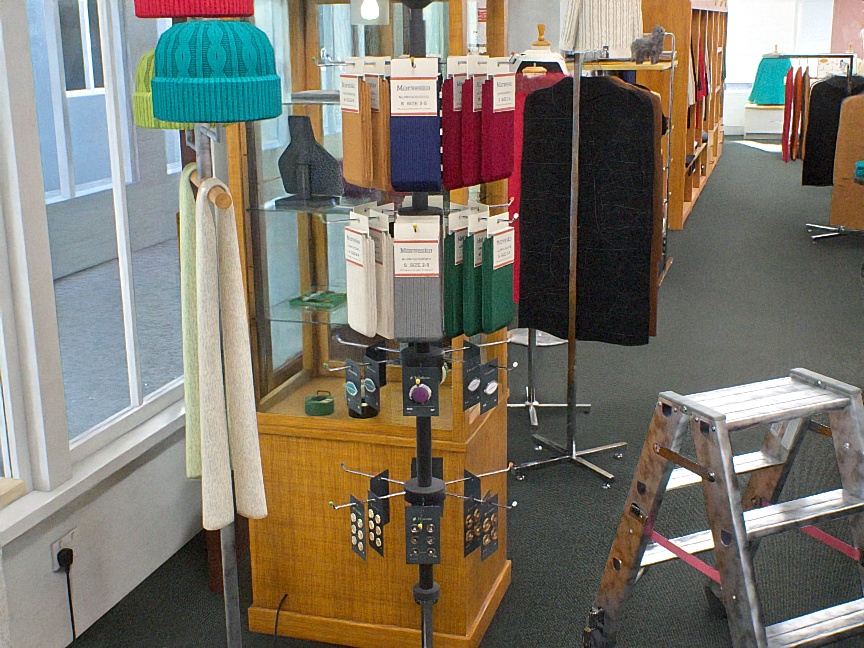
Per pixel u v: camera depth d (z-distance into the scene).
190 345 2.030
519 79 4.450
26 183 2.784
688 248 8.377
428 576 2.452
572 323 4.128
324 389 3.271
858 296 6.863
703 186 11.503
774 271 7.574
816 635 2.533
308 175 2.904
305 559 3.057
